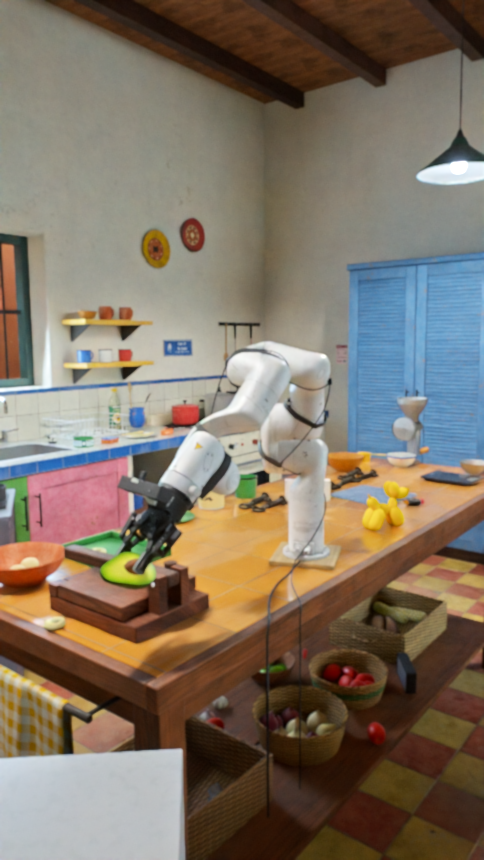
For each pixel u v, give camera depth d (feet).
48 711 4.058
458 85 14.431
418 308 14.038
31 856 2.553
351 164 16.207
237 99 16.700
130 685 3.765
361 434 15.235
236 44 14.052
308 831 5.567
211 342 16.590
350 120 16.105
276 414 5.373
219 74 15.623
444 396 13.931
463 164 9.725
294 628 4.716
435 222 15.066
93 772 3.047
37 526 10.486
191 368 16.072
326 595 5.050
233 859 5.274
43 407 12.765
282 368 4.642
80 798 2.874
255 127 17.358
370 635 8.577
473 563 14.046
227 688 4.434
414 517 7.067
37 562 5.379
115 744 7.842
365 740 6.824
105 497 11.593
